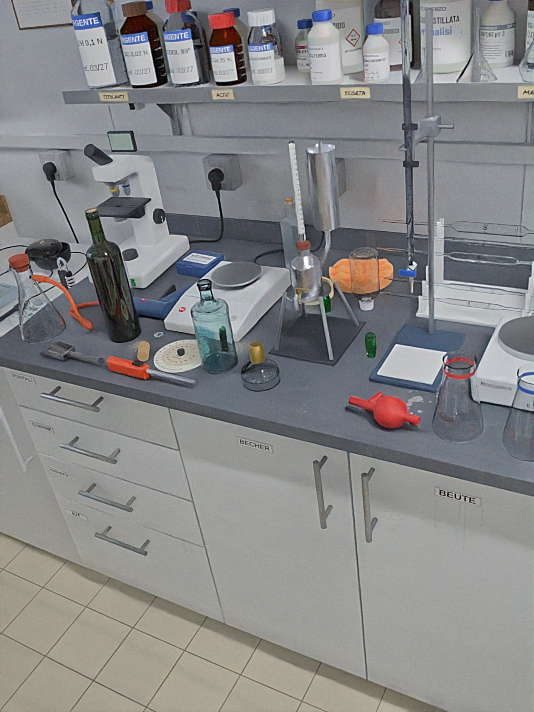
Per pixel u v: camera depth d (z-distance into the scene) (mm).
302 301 1331
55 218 2273
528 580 1202
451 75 1311
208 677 1809
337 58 1338
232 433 1375
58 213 2253
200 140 1808
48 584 2143
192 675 1820
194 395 1336
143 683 1818
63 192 2189
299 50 1482
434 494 1198
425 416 1192
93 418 1588
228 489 1484
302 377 1338
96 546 1937
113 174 1658
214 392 1335
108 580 2127
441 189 1589
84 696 1806
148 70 1558
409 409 1214
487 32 1287
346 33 1384
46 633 1990
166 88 1512
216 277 1593
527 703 1391
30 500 2053
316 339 1436
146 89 1538
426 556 1296
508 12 1262
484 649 1363
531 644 1289
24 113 2086
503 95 1190
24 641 1975
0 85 2071
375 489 1264
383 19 1351
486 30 1286
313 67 1352
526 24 1252
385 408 1149
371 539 1284
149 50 1538
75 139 2014
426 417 1190
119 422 1546
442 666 1461
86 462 1711
